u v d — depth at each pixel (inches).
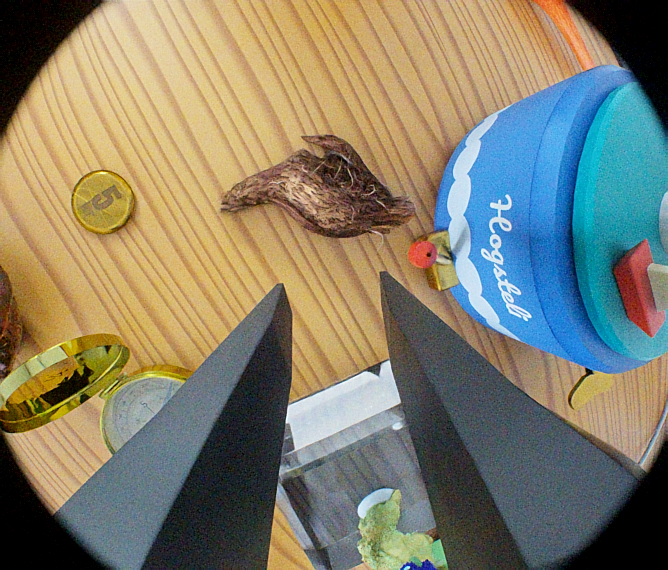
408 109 5.12
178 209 4.54
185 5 4.11
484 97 5.40
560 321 3.49
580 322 3.46
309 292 5.16
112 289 4.47
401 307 2.25
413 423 2.24
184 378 4.55
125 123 4.19
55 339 4.35
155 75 4.18
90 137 4.10
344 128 4.92
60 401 3.92
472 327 5.99
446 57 5.14
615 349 3.49
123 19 3.92
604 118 2.91
